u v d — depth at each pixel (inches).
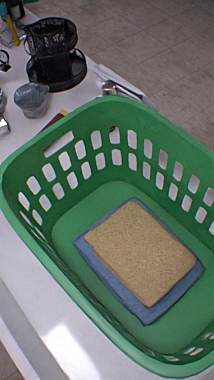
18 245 39.52
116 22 114.85
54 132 34.16
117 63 103.43
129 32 111.41
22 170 33.72
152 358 22.97
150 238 35.20
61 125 34.29
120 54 105.60
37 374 29.43
